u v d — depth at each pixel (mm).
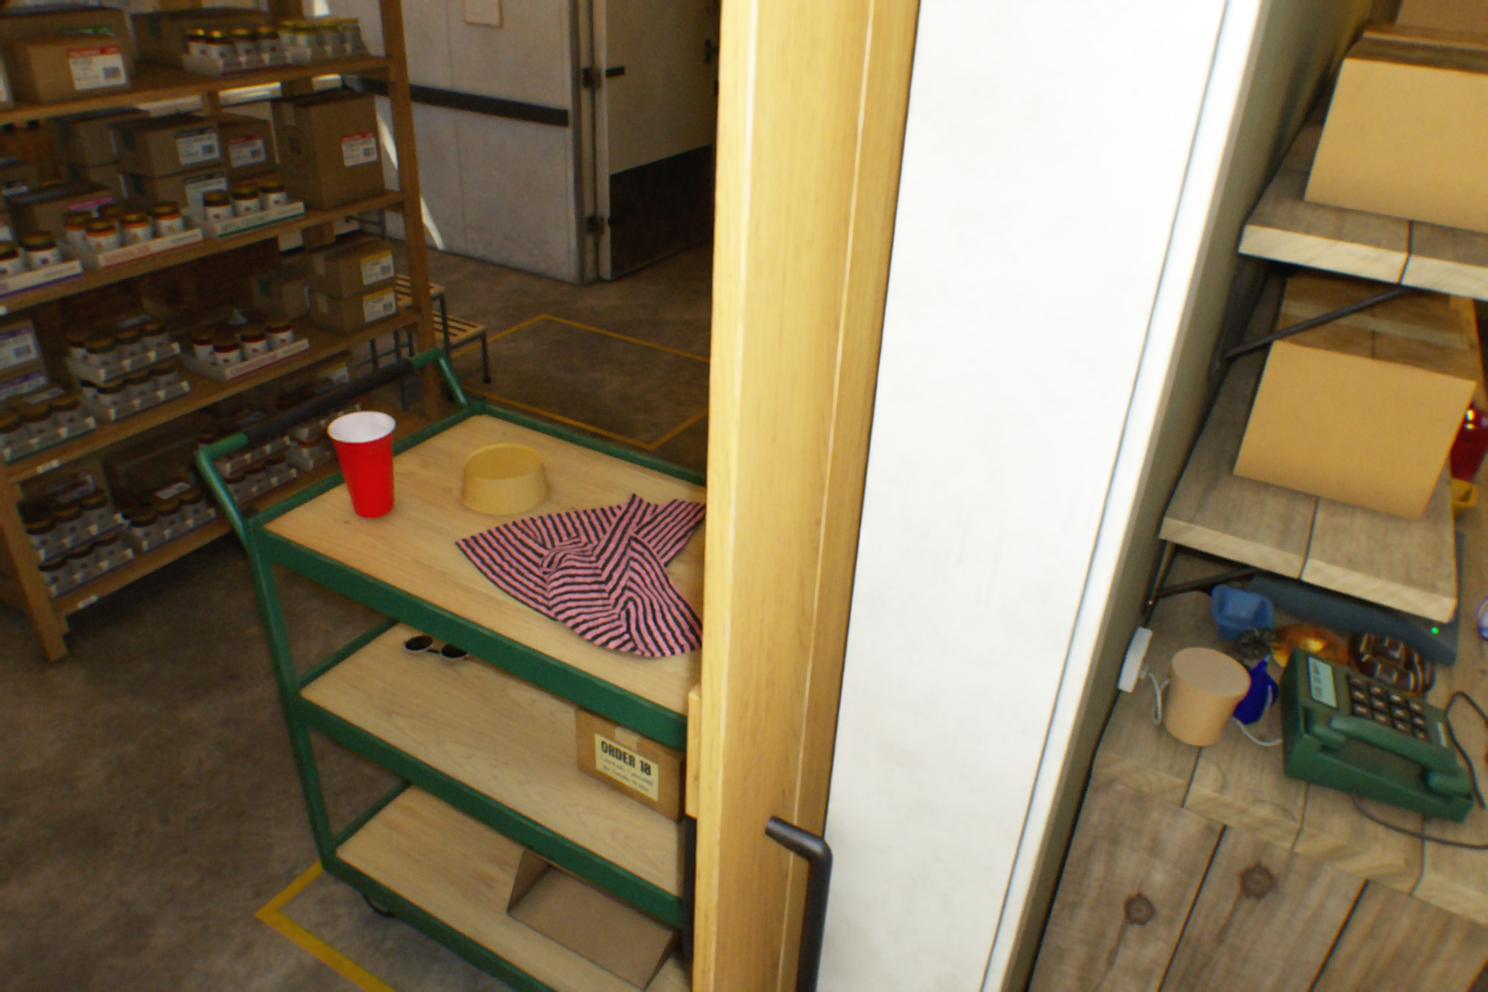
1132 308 568
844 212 644
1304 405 1150
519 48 4927
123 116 2958
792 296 613
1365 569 1056
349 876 1968
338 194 3093
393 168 5663
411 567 1569
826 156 600
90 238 2529
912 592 722
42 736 2446
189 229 2750
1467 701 1407
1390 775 1226
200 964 1958
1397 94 983
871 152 654
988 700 727
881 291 738
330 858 1978
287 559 1598
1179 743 1314
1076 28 524
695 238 5985
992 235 590
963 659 723
